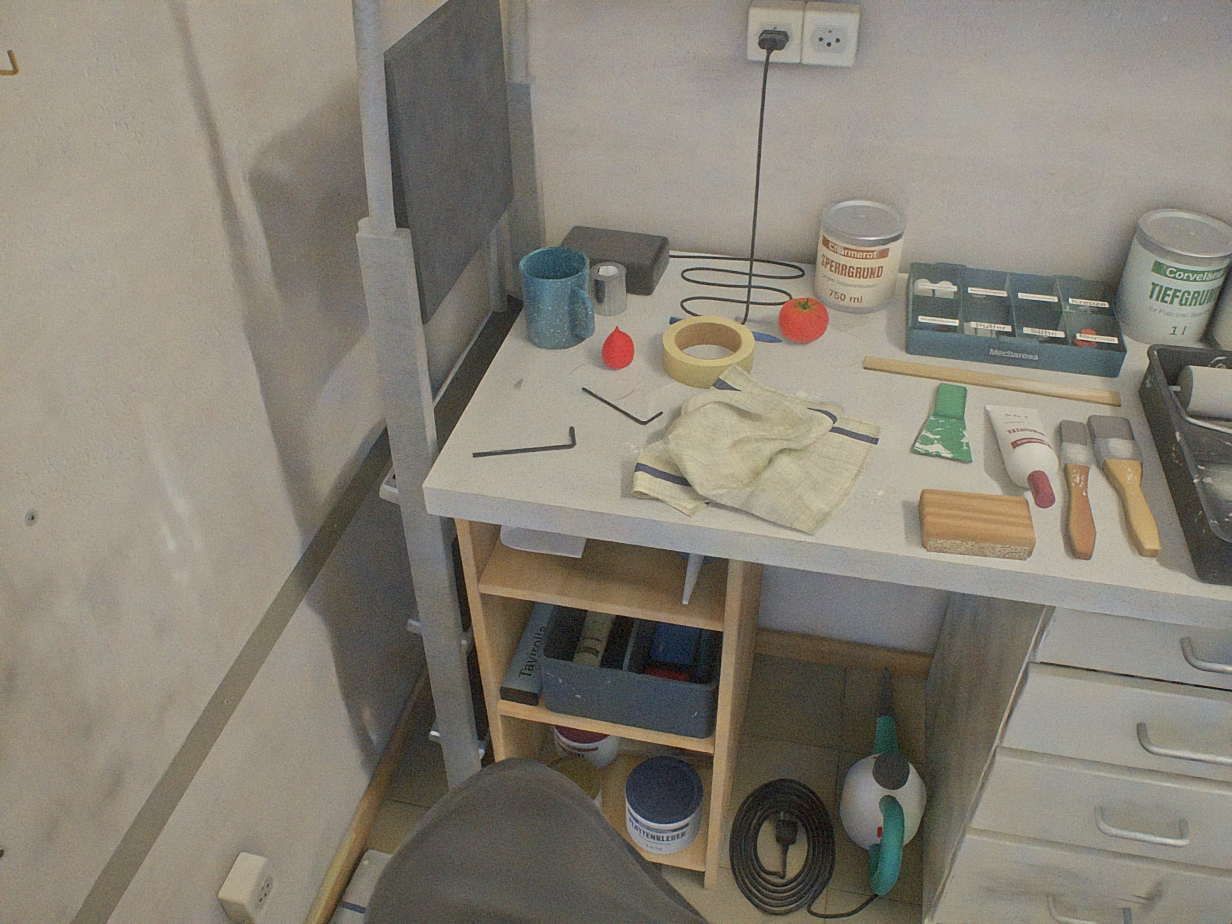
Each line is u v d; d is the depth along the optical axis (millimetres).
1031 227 1271
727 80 1244
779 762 1695
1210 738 1058
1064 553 938
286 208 1151
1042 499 943
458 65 1027
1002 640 1206
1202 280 1133
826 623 1800
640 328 1243
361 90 833
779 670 1842
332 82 1212
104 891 974
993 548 928
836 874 1540
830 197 1308
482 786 508
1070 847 1245
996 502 955
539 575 1206
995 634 1252
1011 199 1255
